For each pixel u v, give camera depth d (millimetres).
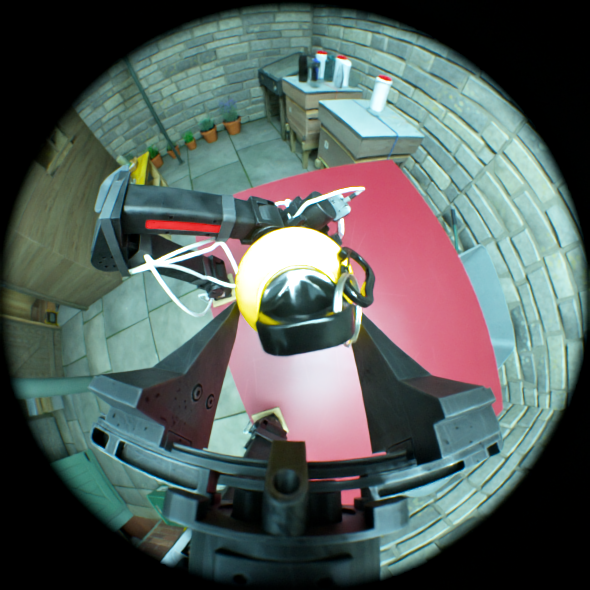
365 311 539
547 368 499
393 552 336
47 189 557
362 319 97
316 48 1050
